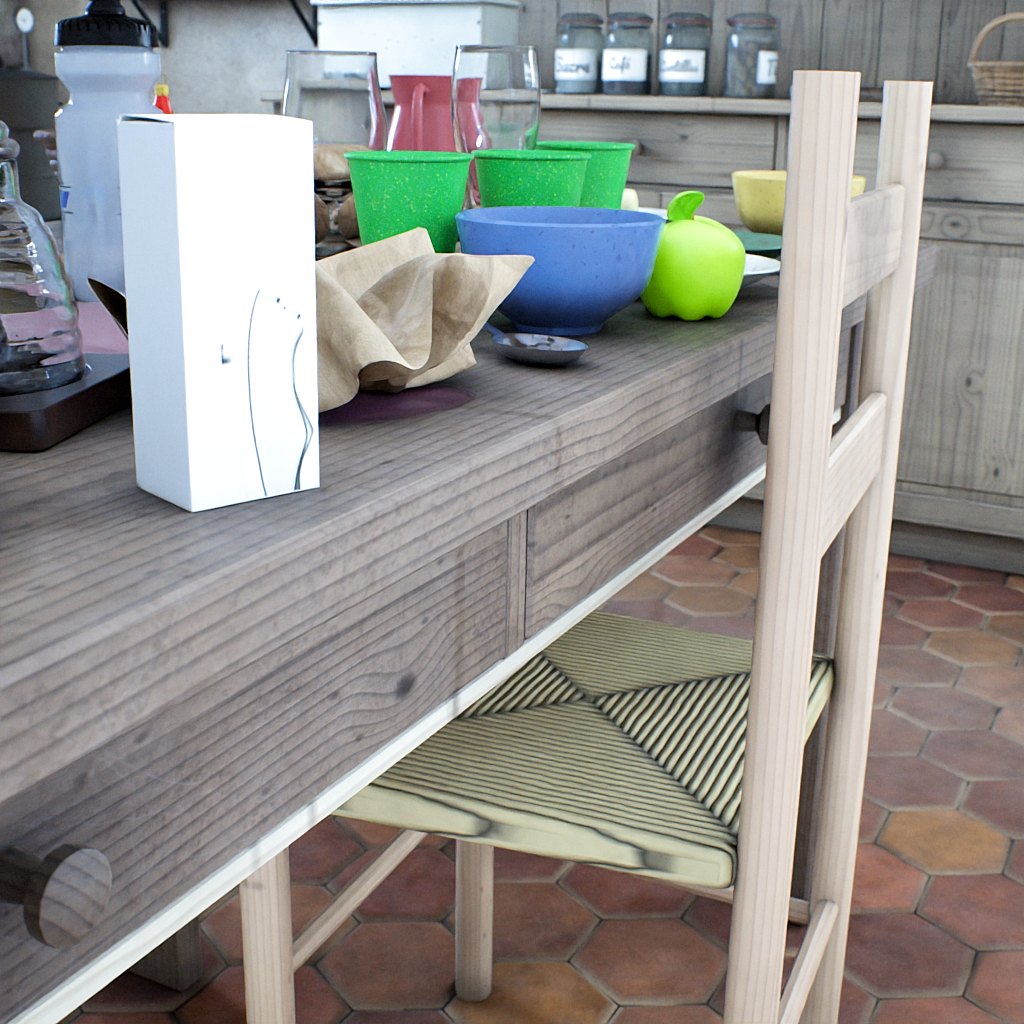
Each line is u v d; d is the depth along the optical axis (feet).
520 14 11.065
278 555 1.515
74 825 1.533
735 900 2.918
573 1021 4.629
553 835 2.997
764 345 3.051
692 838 2.922
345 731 2.030
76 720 1.262
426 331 2.044
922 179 3.435
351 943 5.034
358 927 5.138
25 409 1.870
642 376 2.459
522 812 3.027
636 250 2.736
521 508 2.051
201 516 1.617
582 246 2.675
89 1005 4.658
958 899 5.375
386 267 2.439
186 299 1.559
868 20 9.881
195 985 4.783
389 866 3.937
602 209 3.032
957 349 8.796
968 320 8.720
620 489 2.875
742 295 3.475
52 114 12.037
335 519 1.620
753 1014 2.945
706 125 9.214
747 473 3.688
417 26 9.946
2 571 1.422
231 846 1.812
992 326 8.663
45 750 1.231
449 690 2.311
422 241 2.450
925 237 8.706
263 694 1.828
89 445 1.923
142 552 1.489
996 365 8.711
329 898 5.316
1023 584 8.915
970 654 7.764
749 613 8.340
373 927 5.134
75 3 13.213
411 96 5.044
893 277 3.486
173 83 12.935
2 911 1.451
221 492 1.647
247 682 1.791
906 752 6.605
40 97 11.844
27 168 11.881
